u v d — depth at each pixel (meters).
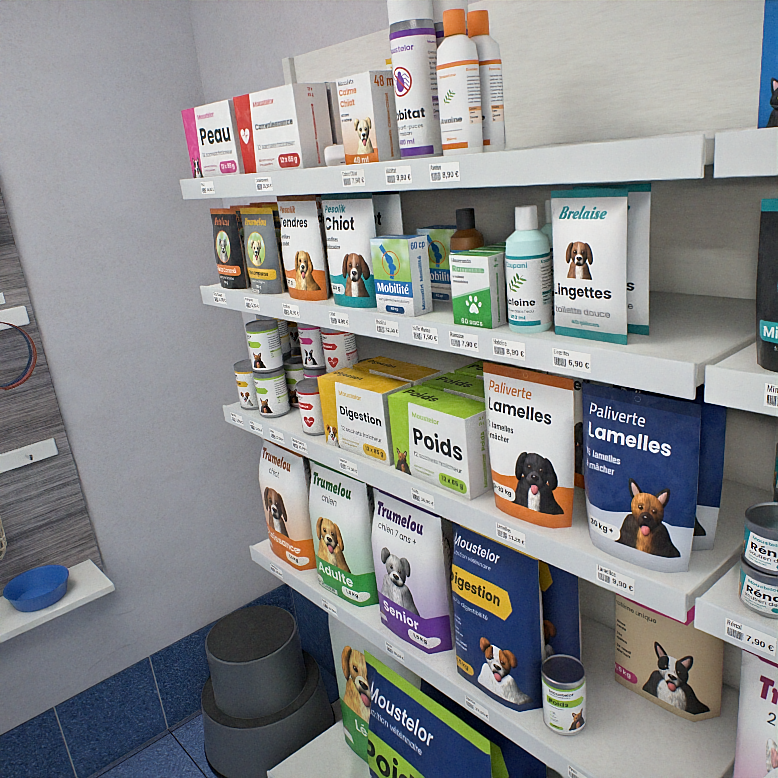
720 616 0.849
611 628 1.438
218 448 2.401
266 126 1.308
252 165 1.377
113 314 2.090
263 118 1.308
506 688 1.252
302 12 1.697
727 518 1.039
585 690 1.187
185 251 2.199
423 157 1.043
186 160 2.149
